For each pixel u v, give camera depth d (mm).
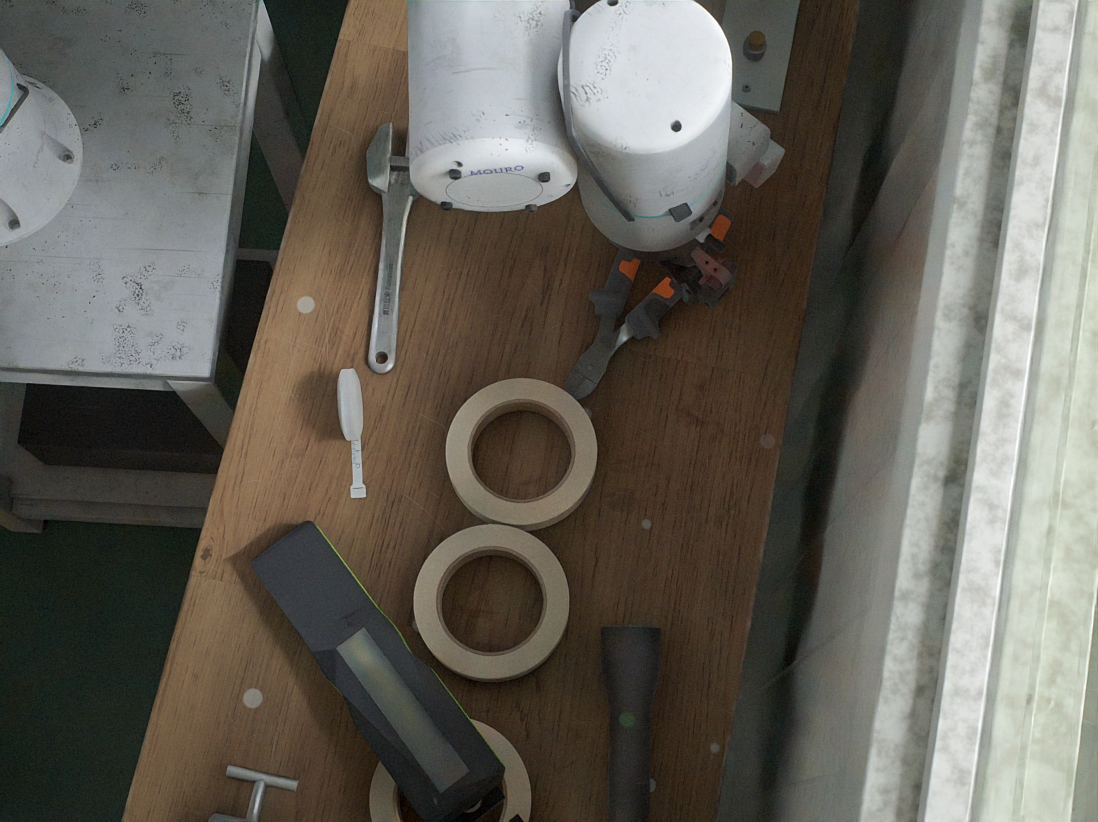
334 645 1091
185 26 1313
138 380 1256
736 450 1174
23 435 1746
